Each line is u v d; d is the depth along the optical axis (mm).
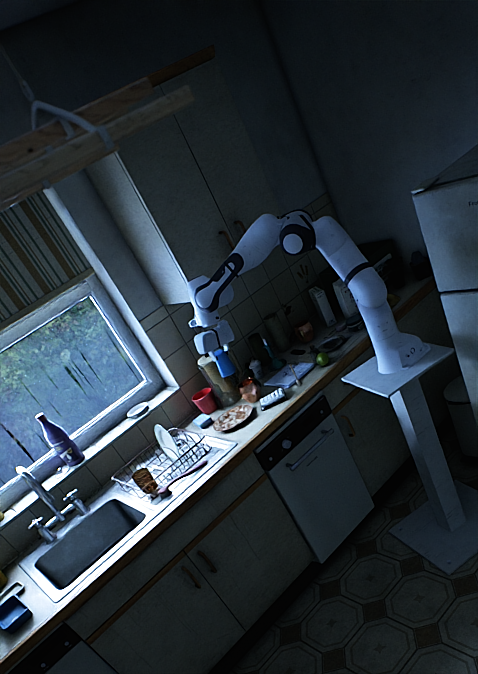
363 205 2998
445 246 2092
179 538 2269
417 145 2573
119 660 2208
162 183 2187
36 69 2114
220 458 2335
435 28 2201
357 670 2379
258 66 2682
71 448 2495
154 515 2199
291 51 2674
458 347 2381
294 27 2584
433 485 2575
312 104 2792
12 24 2015
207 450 2461
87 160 1213
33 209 2240
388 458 3002
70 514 2537
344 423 2736
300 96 2806
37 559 2335
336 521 2814
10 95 2079
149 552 2194
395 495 3156
